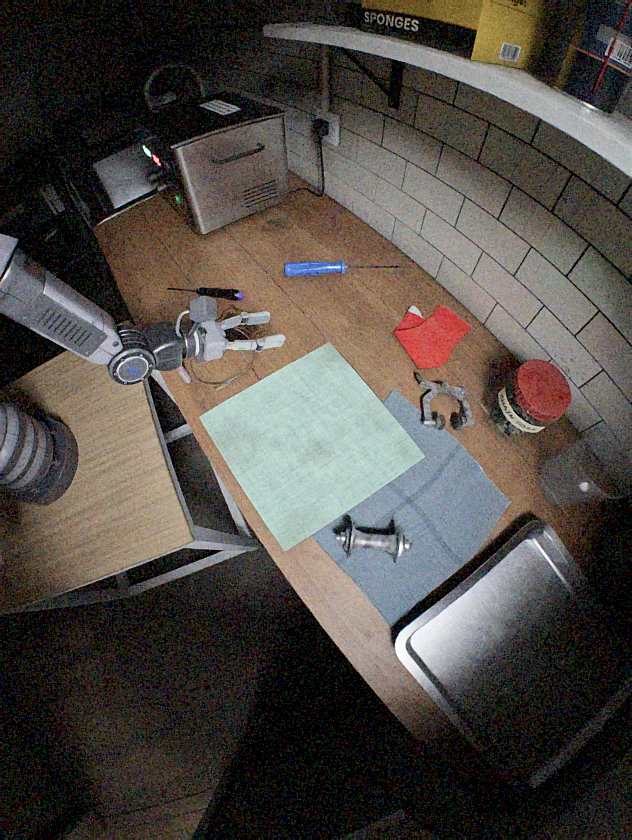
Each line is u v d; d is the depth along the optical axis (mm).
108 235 795
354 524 489
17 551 584
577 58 134
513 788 330
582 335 471
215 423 593
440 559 515
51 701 1054
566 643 451
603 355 452
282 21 437
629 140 148
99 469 655
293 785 756
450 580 504
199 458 1501
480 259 569
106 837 749
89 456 665
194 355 432
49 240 1545
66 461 618
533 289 508
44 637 1175
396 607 489
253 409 603
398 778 597
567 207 358
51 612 1223
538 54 189
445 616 481
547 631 462
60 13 584
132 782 935
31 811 582
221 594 1301
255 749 1055
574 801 258
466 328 656
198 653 1208
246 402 607
